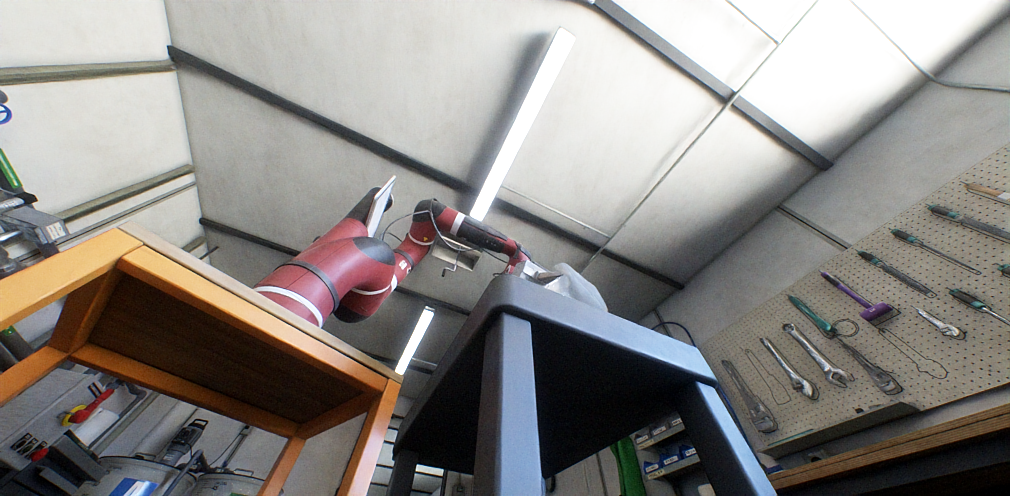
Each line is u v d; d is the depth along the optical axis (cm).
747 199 205.4
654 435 208.2
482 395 35.2
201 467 241.3
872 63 155.9
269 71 165.9
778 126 173.3
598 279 255.0
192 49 160.5
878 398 133.8
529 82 165.6
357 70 164.4
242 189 211.5
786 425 158.9
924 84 161.0
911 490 105.9
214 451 276.9
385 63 162.0
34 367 38.7
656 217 216.1
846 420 130.3
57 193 137.8
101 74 134.6
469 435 66.9
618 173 196.5
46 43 116.4
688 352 53.0
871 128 175.3
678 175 196.2
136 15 140.1
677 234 224.6
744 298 205.4
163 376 47.4
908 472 88.4
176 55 159.9
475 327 44.5
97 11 126.7
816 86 163.0
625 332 48.3
